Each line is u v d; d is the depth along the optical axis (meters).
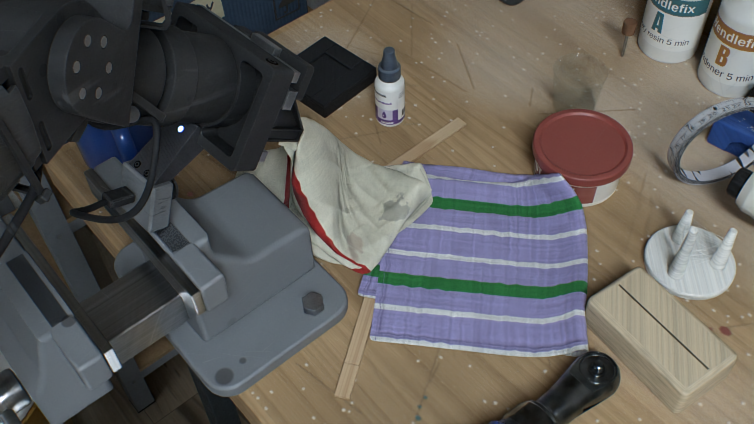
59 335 0.536
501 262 0.708
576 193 0.733
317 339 0.673
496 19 0.911
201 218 0.643
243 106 0.544
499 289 0.692
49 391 0.567
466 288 0.693
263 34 0.559
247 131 0.532
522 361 0.656
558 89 0.842
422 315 0.679
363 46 0.889
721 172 0.760
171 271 0.564
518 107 0.828
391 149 0.798
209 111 0.529
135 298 0.627
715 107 0.695
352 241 0.704
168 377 1.665
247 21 1.273
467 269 0.705
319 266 0.700
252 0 1.254
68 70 0.385
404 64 0.870
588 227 0.735
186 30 0.574
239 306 0.655
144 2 0.458
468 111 0.826
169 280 0.581
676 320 0.636
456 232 0.729
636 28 0.896
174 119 0.512
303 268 0.684
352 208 0.727
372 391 0.644
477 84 0.849
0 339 0.590
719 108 0.693
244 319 0.670
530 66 0.863
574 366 0.618
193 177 0.783
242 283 0.639
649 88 0.839
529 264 0.706
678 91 0.835
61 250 1.233
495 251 0.715
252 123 0.529
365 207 0.733
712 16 0.870
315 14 0.924
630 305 0.645
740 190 0.711
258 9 1.272
